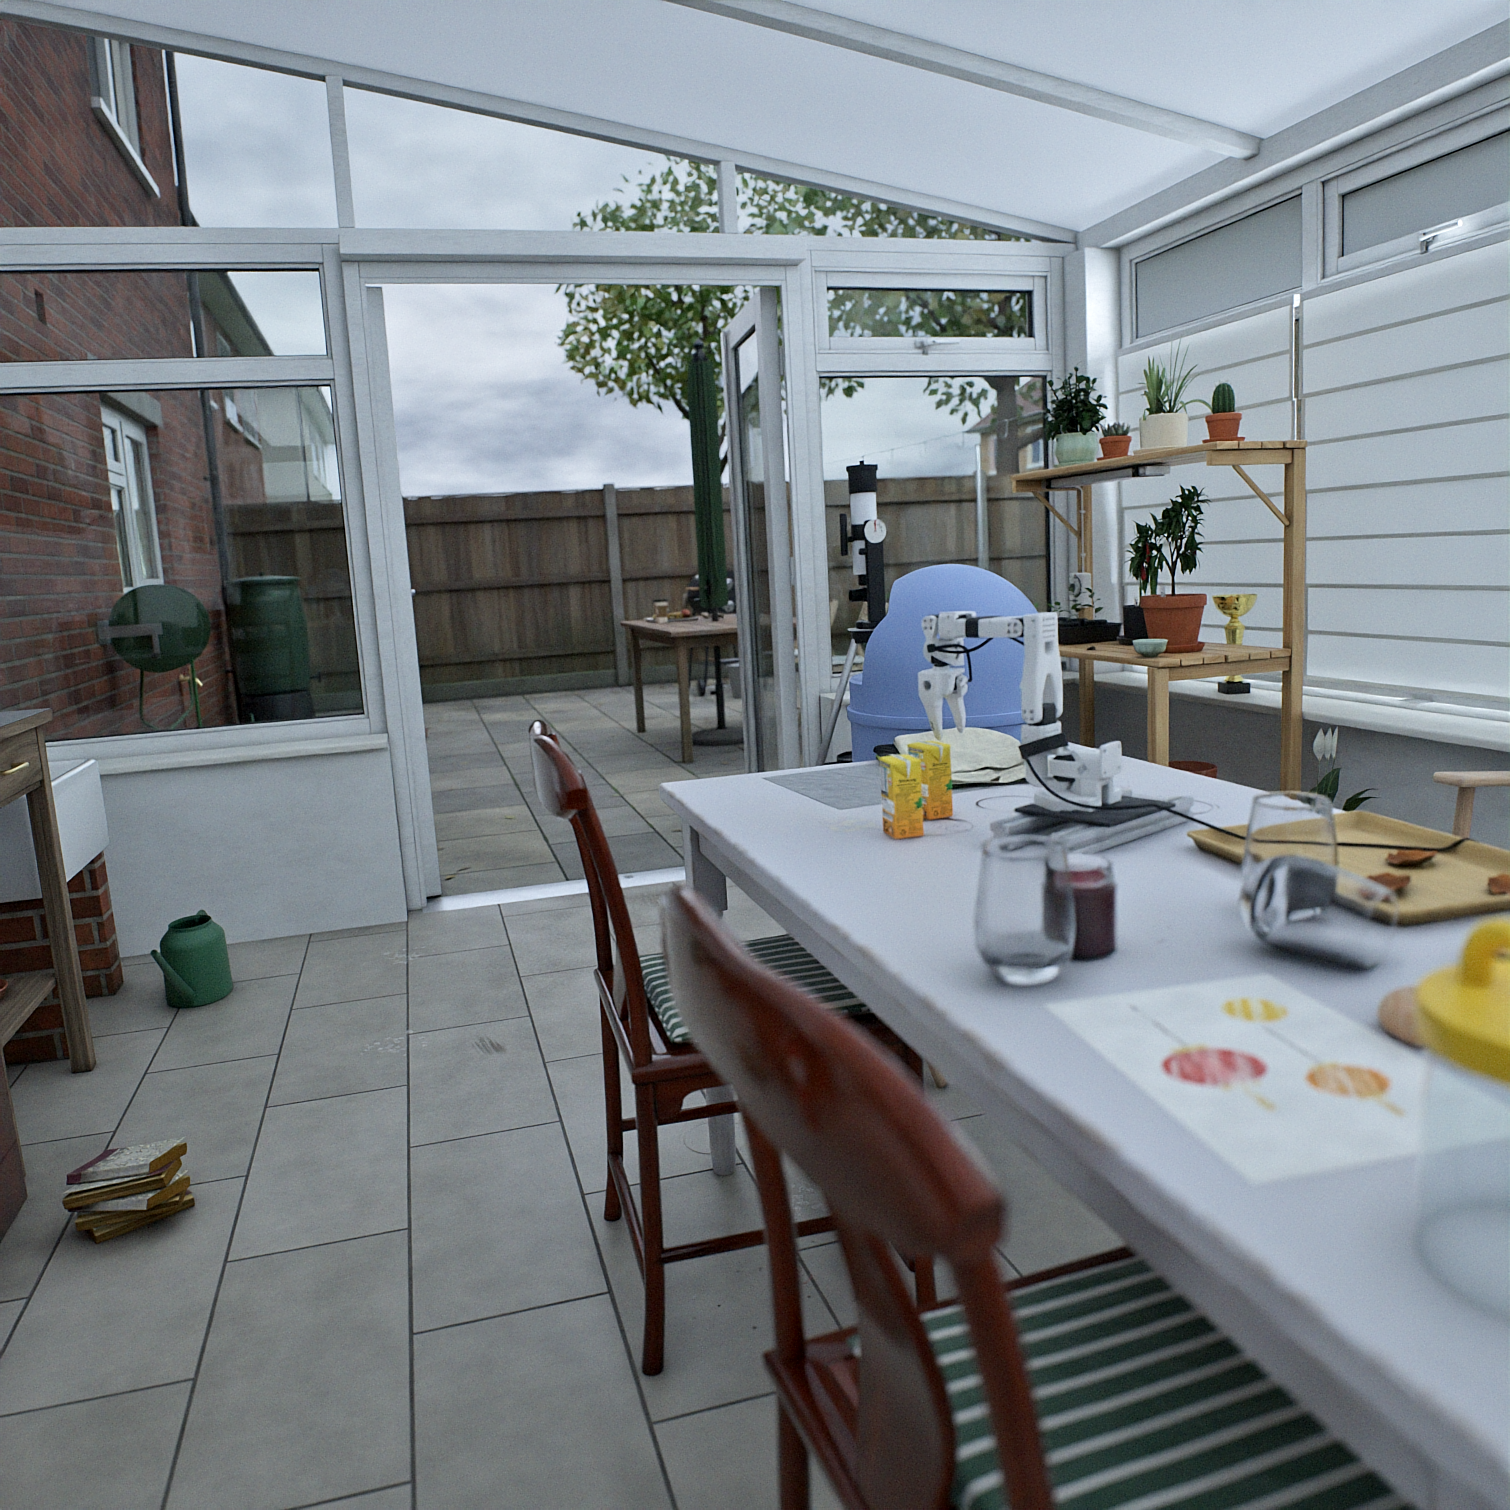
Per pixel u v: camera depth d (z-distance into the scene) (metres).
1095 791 1.480
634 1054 1.526
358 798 3.681
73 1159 2.267
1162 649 3.098
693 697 9.619
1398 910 1.079
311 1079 2.596
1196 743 3.809
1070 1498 0.745
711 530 6.977
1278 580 3.530
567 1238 1.922
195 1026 2.947
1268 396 3.463
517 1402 1.538
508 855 4.581
